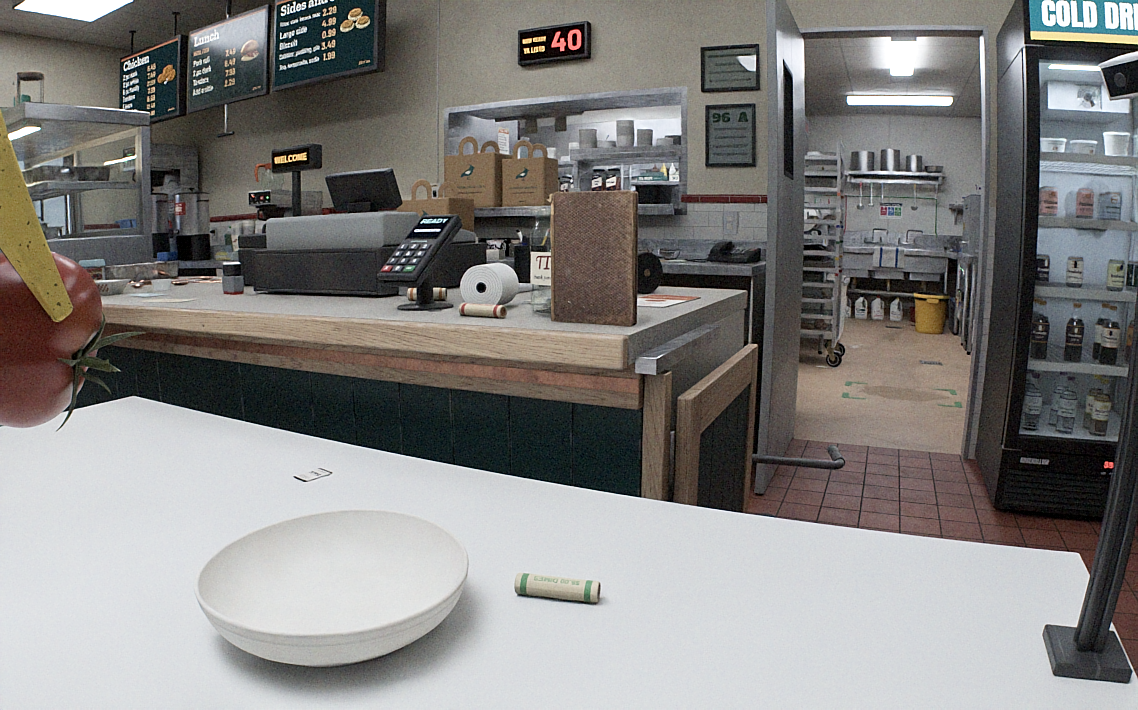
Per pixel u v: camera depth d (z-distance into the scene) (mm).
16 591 510
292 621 506
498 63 3723
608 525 729
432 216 1227
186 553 623
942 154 8184
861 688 433
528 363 1000
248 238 1795
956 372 5050
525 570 626
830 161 5208
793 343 3138
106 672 421
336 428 1202
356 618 517
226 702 409
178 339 1354
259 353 1245
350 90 4185
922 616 519
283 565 579
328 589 561
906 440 3353
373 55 3429
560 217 981
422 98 3966
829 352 5275
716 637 511
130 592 537
